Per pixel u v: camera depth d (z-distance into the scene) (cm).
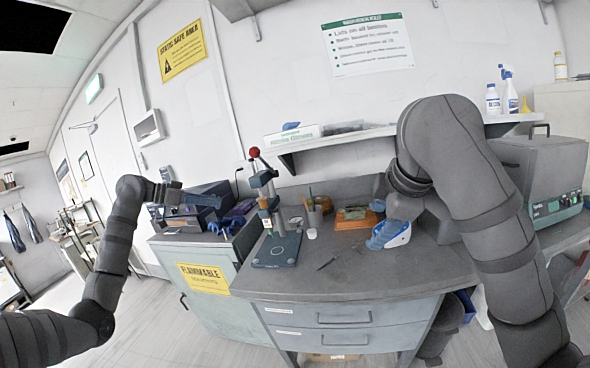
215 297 73.2
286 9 64.1
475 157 10.8
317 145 58.5
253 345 90.5
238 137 90.7
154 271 171.7
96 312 18.1
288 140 61.5
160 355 81.7
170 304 132.2
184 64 83.5
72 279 174.7
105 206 158.3
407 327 36.0
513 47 39.0
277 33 69.5
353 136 54.8
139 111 101.8
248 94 83.3
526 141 25.5
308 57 71.2
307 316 41.2
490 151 10.4
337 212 68.3
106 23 68.5
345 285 36.6
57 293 136.2
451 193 13.1
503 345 7.4
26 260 125.3
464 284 27.0
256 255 54.5
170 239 68.8
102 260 24.3
